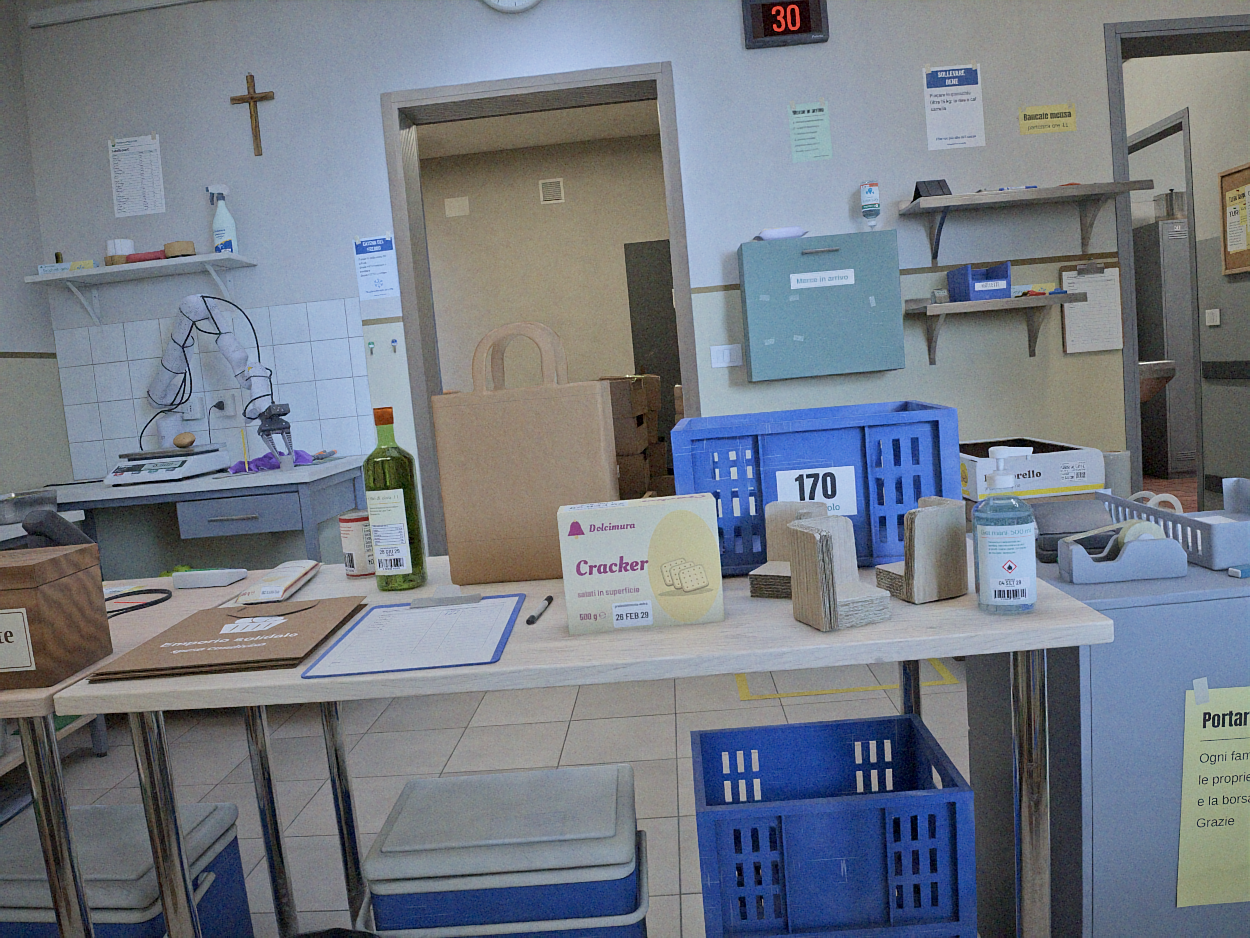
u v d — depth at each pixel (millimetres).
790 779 1577
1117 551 1205
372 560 1547
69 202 3414
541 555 1406
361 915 1394
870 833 1300
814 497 1293
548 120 6692
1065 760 1169
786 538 1232
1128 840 1127
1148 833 1125
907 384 3343
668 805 2222
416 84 3311
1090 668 1107
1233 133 4131
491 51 3286
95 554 1166
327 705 1640
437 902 1388
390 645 1103
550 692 3117
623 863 1383
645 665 977
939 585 1088
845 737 1565
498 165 7430
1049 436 3339
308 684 997
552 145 7394
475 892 1386
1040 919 1040
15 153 3307
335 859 2086
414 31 3291
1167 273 6071
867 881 1307
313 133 3346
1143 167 6446
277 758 2724
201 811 1583
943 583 1089
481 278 7532
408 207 3374
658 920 1747
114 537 3544
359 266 3388
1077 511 1340
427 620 1210
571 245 7471
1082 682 1109
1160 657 1101
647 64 3261
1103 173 3232
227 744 2869
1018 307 3296
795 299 3144
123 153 3384
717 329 3354
